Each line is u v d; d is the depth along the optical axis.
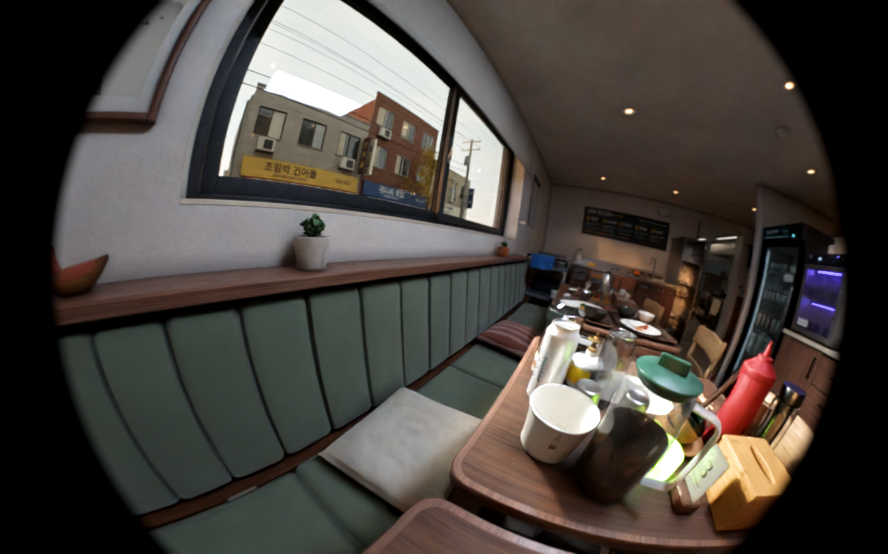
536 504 0.172
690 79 0.470
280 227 0.419
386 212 0.871
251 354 0.308
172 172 0.184
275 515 0.202
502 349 1.096
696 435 0.175
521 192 1.940
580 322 0.478
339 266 0.522
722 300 2.102
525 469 0.230
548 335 0.370
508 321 1.331
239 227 0.336
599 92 0.973
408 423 0.478
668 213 2.358
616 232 2.915
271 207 0.389
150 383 0.127
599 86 0.917
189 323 0.209
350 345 0.510
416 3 0.404
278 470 0.316
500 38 0.768
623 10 0.339
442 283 0.865
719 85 0.359
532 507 0.169
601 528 0.118
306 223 0.422
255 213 0.360
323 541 0.192
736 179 0.923
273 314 0.351
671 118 0.850
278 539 0.155
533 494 0.188
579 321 0.477
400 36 0.630
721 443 0.121
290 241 0.448
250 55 0.273
